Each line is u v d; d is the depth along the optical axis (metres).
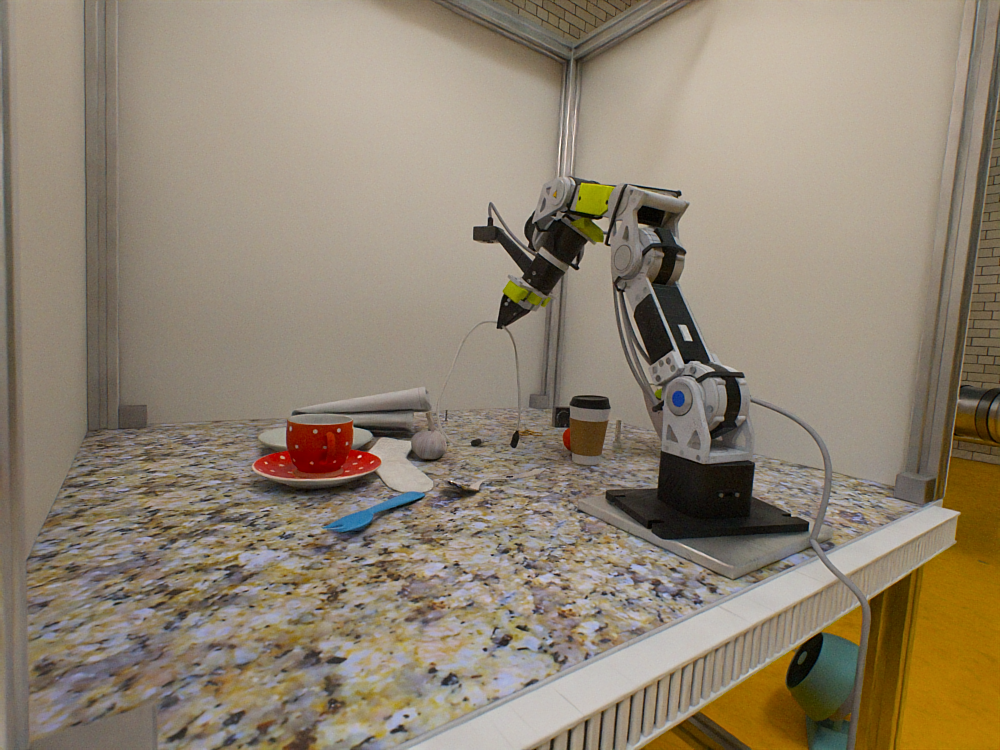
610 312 1.280
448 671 0.302
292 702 0.270
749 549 0.481
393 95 1.113
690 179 1.093
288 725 0.254
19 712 0.182
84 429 0.793
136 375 0.898
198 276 0.937
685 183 1.103
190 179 0.914
